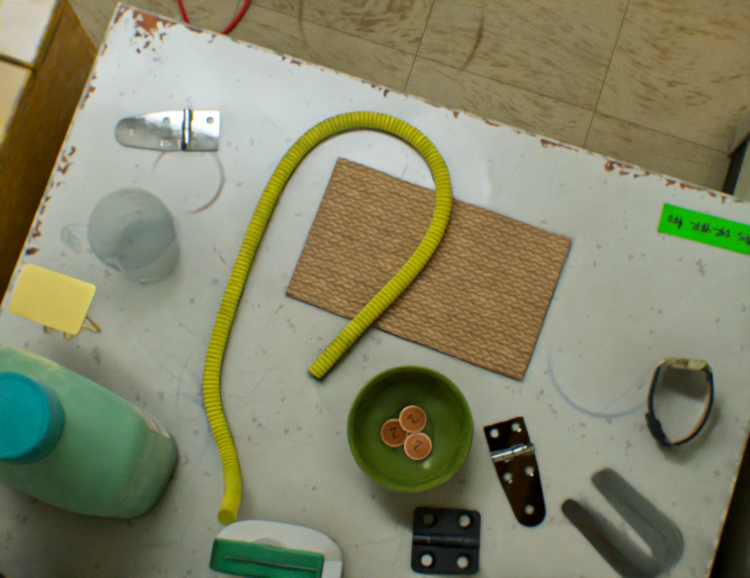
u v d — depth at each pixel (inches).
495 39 90.14
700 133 89.05
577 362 50.01
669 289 50.51
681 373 49.95
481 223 50.74
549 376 49.91
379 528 48.90
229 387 49.79
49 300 46.38
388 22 90.32
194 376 49.85
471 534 48.67
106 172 51.21
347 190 50.94
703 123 89.17
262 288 50.45
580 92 89.51
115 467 41.77
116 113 51.63
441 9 90.50
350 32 90.18
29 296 46.40
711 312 50.36
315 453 49.37
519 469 49.20
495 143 51.48
